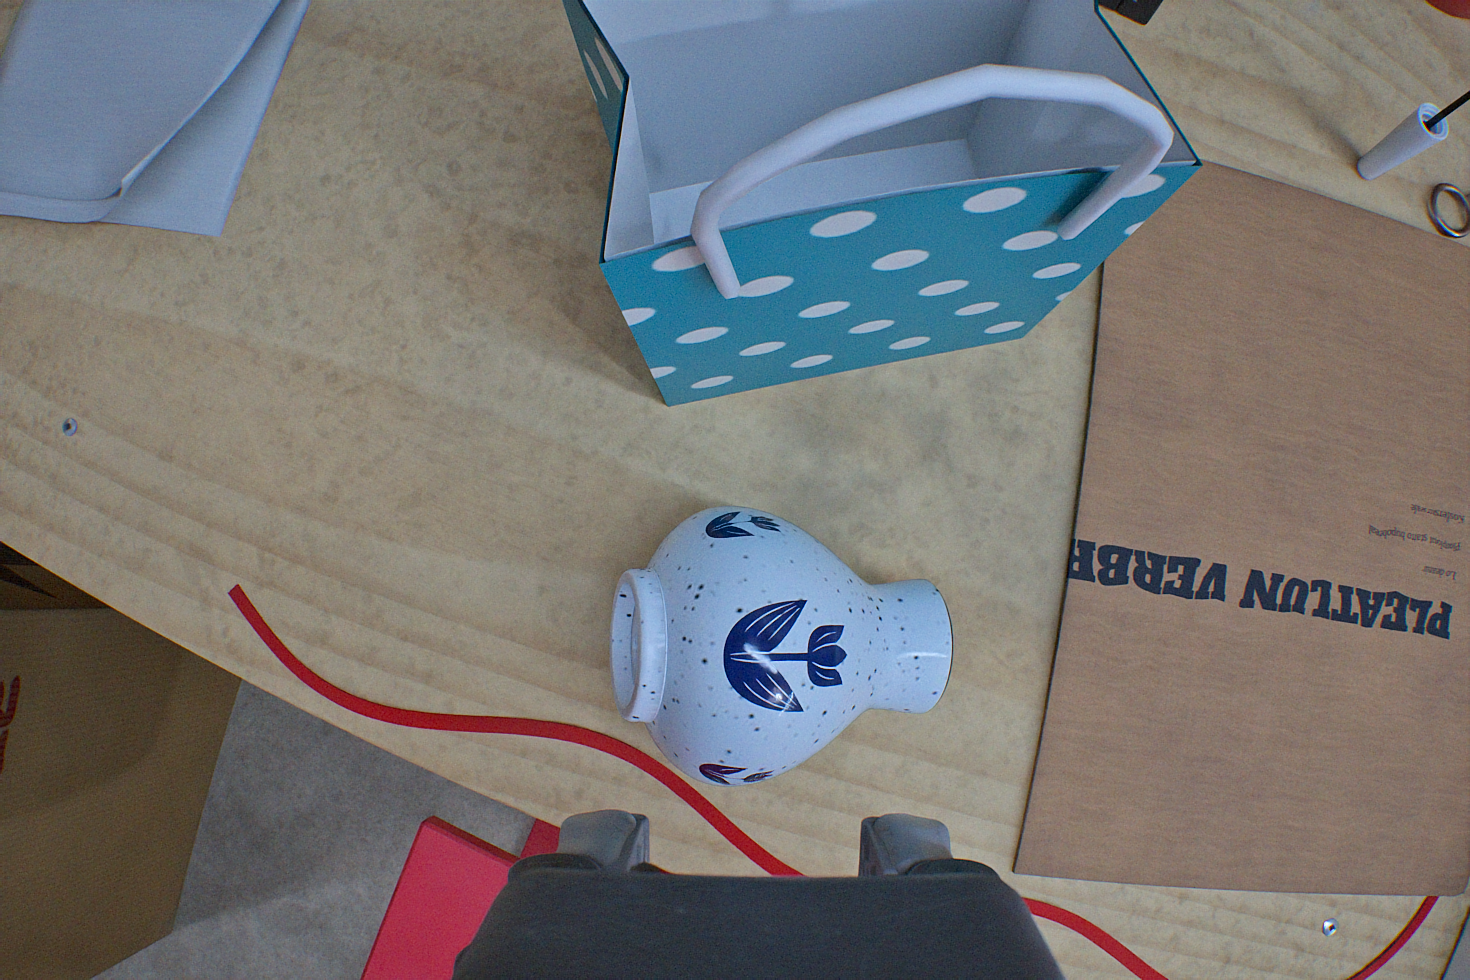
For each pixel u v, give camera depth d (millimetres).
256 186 386
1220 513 362
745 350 312
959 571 369
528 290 380
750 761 295
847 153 371
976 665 367
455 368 379
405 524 375
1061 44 239
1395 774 353
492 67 387
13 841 821
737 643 284
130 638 967
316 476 377
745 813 365
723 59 280
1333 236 368
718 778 304
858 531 371
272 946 1252
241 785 1268
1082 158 254
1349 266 367
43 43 388
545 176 383
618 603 330
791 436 374
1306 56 379
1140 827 356
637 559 372
